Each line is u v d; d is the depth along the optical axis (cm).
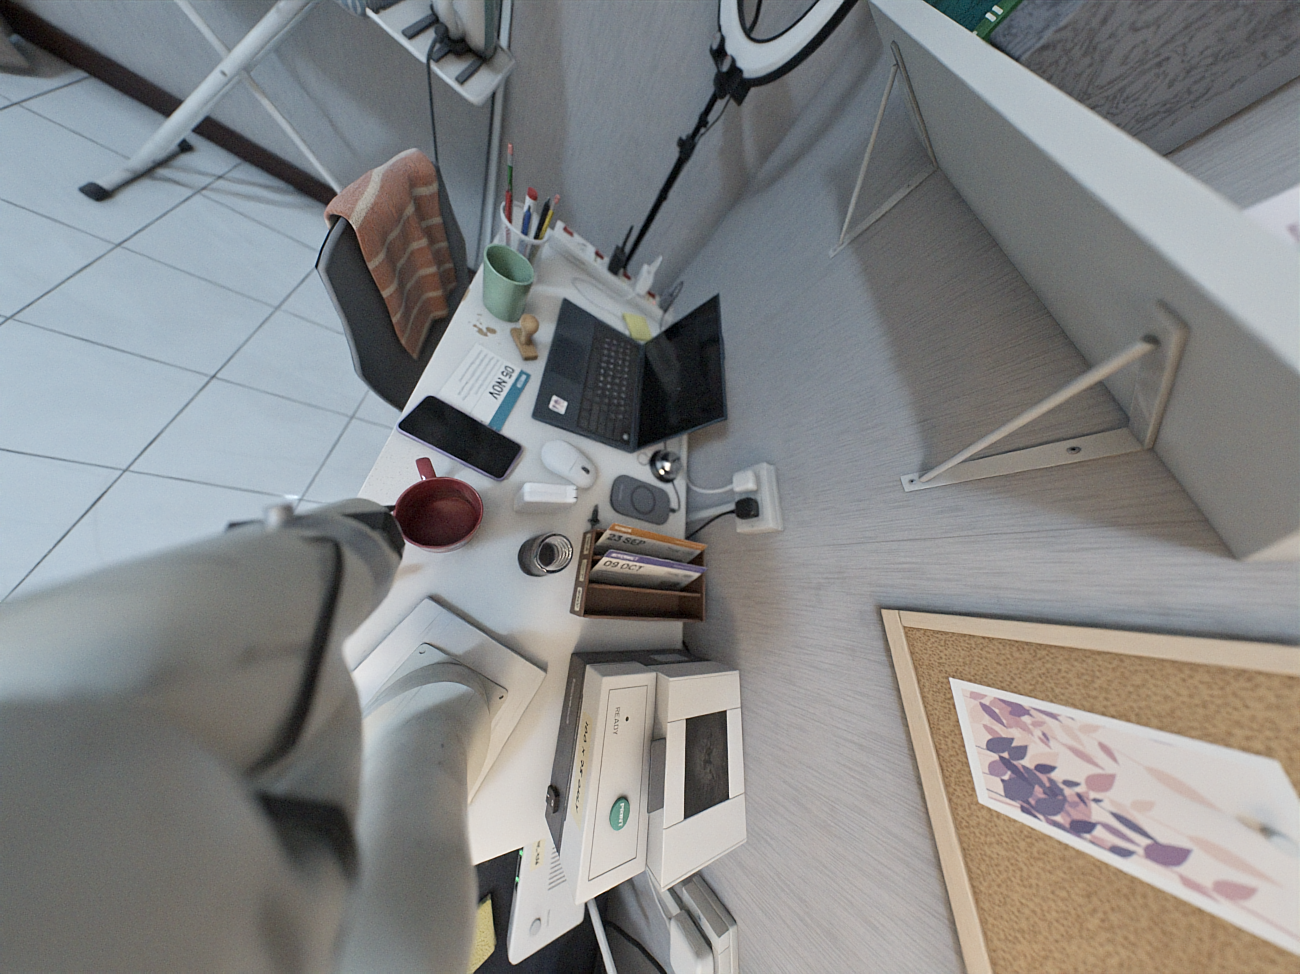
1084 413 24.6
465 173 92.9
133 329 71.3
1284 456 11.6
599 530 43.4
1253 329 10.5
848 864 28.9
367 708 26.7
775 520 45.0
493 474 41.1
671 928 36.2
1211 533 19.0
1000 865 21.4
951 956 22.6
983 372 30.8
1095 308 19.7
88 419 64.1
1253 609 17.4
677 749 31.5
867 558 34.9
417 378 61.6
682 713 33.1
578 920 45.2
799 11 62.4
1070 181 15.9
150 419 68.9
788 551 43.7
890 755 28.6
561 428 50.2
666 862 27.5
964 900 22.0
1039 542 24.7
